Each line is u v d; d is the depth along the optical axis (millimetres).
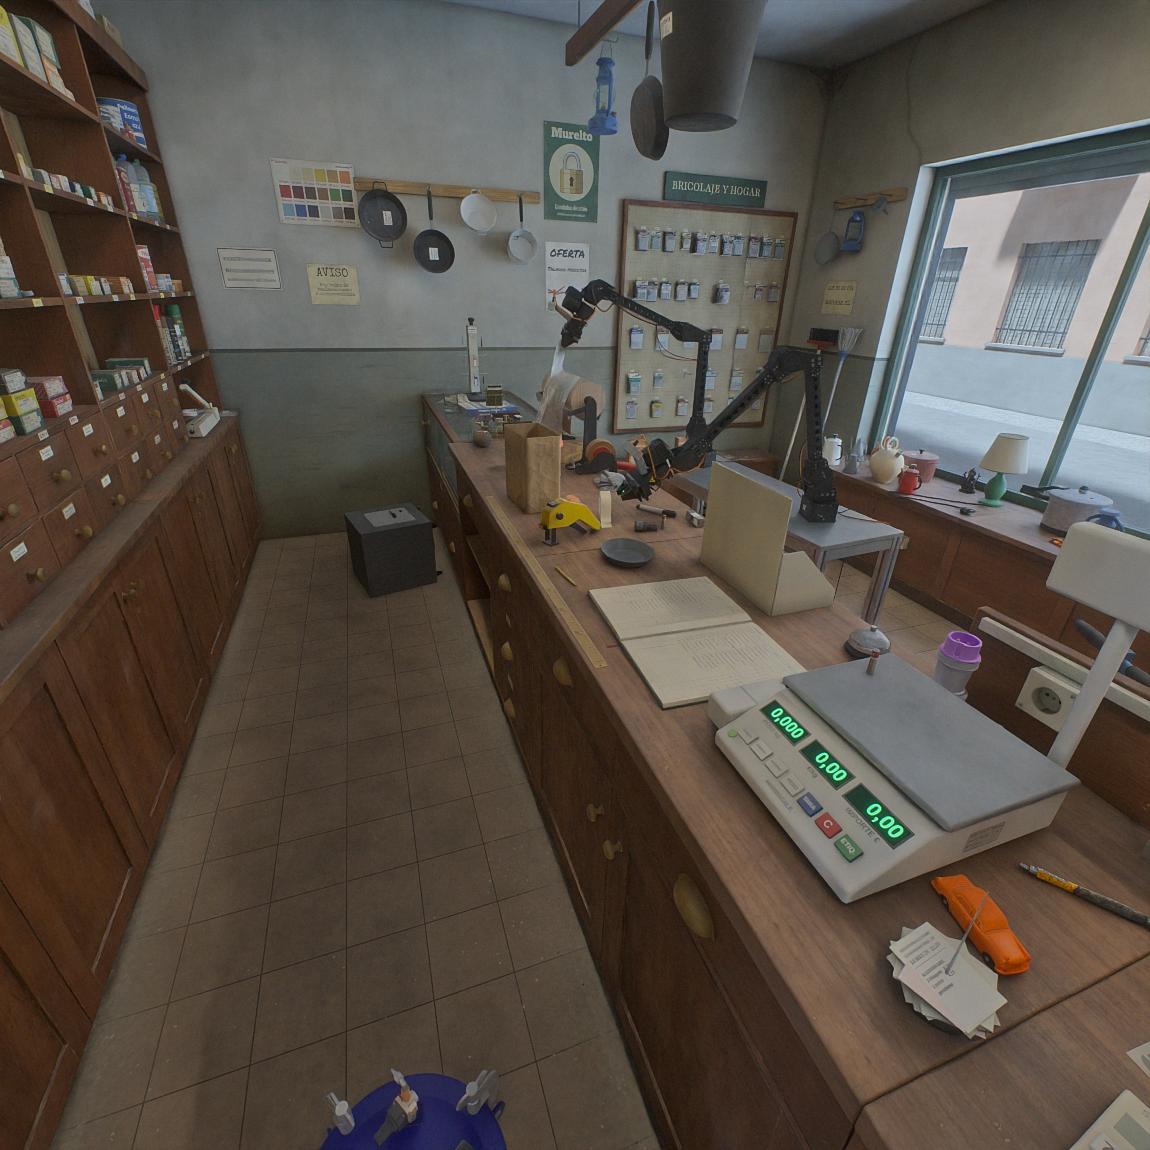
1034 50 2747
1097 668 688
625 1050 1319
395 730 2249
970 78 3033
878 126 3575
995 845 726
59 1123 1182
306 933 1539
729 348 4399
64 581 1468
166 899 1614
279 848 1768
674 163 3747
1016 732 930
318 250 3310
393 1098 925
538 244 3680
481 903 1625
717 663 1087
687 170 3791
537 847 1793
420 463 4015
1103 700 808
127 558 1752
